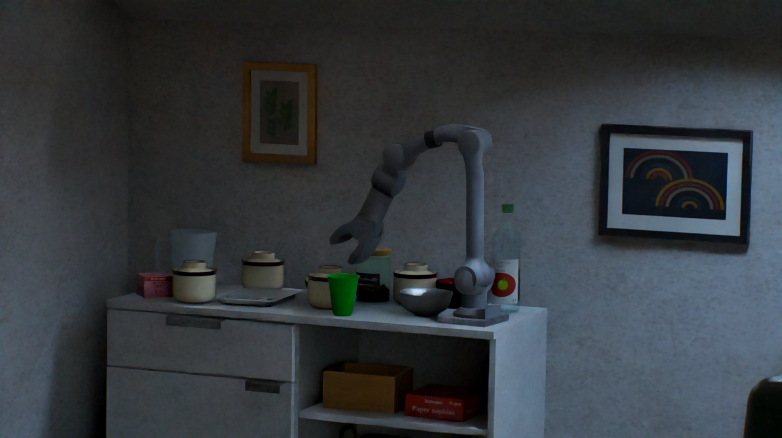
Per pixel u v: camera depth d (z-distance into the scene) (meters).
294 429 5.942
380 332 6.262
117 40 6.410
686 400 5.966
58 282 6.187
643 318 5.987
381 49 6.184
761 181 5.831
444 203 6.163
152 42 6.443
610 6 5.802
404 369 6.054
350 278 5.854
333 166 6.274
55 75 6.105
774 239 5.834
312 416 5.923
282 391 5.922
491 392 5.725
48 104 6.080
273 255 6.269
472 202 5.777
